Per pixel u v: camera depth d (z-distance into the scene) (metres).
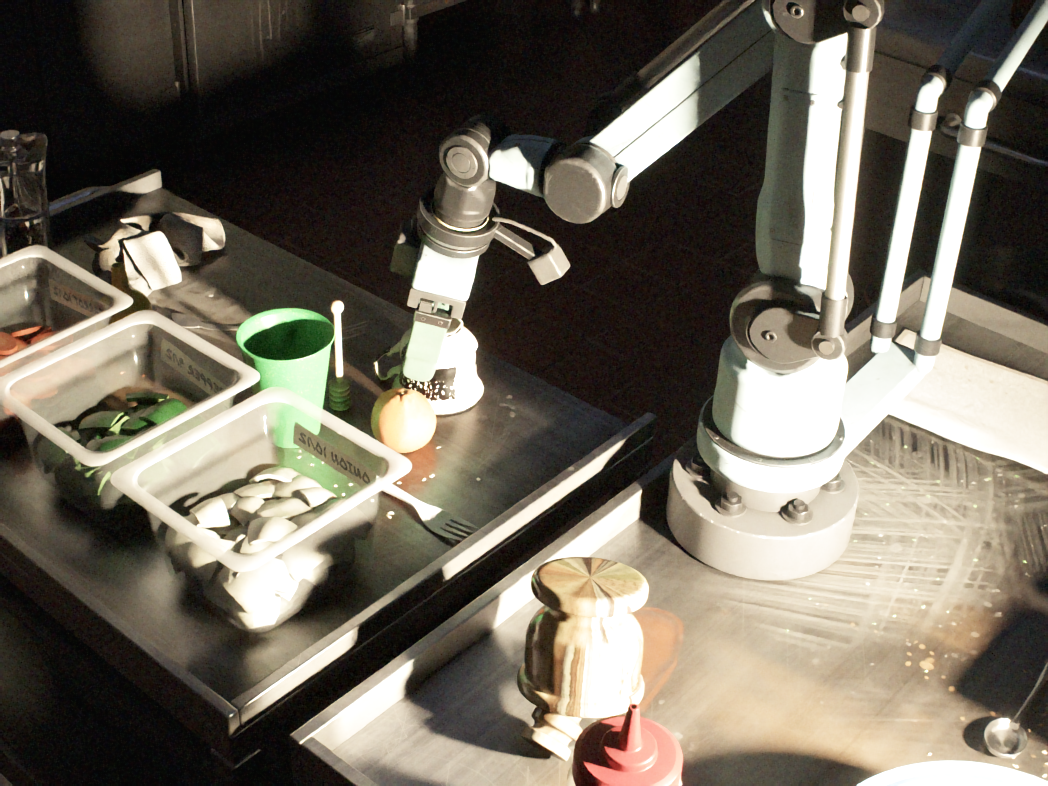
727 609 1.156
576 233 3.453
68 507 1.215
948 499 1.280
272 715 1.043
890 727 1.055
